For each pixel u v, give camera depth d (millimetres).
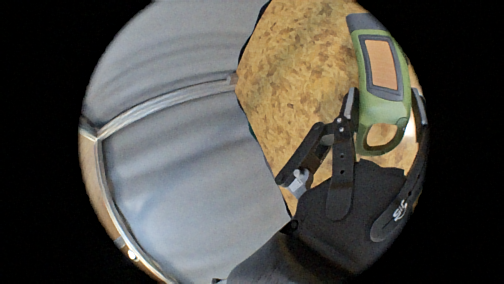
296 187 75
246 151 438
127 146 268
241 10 159
